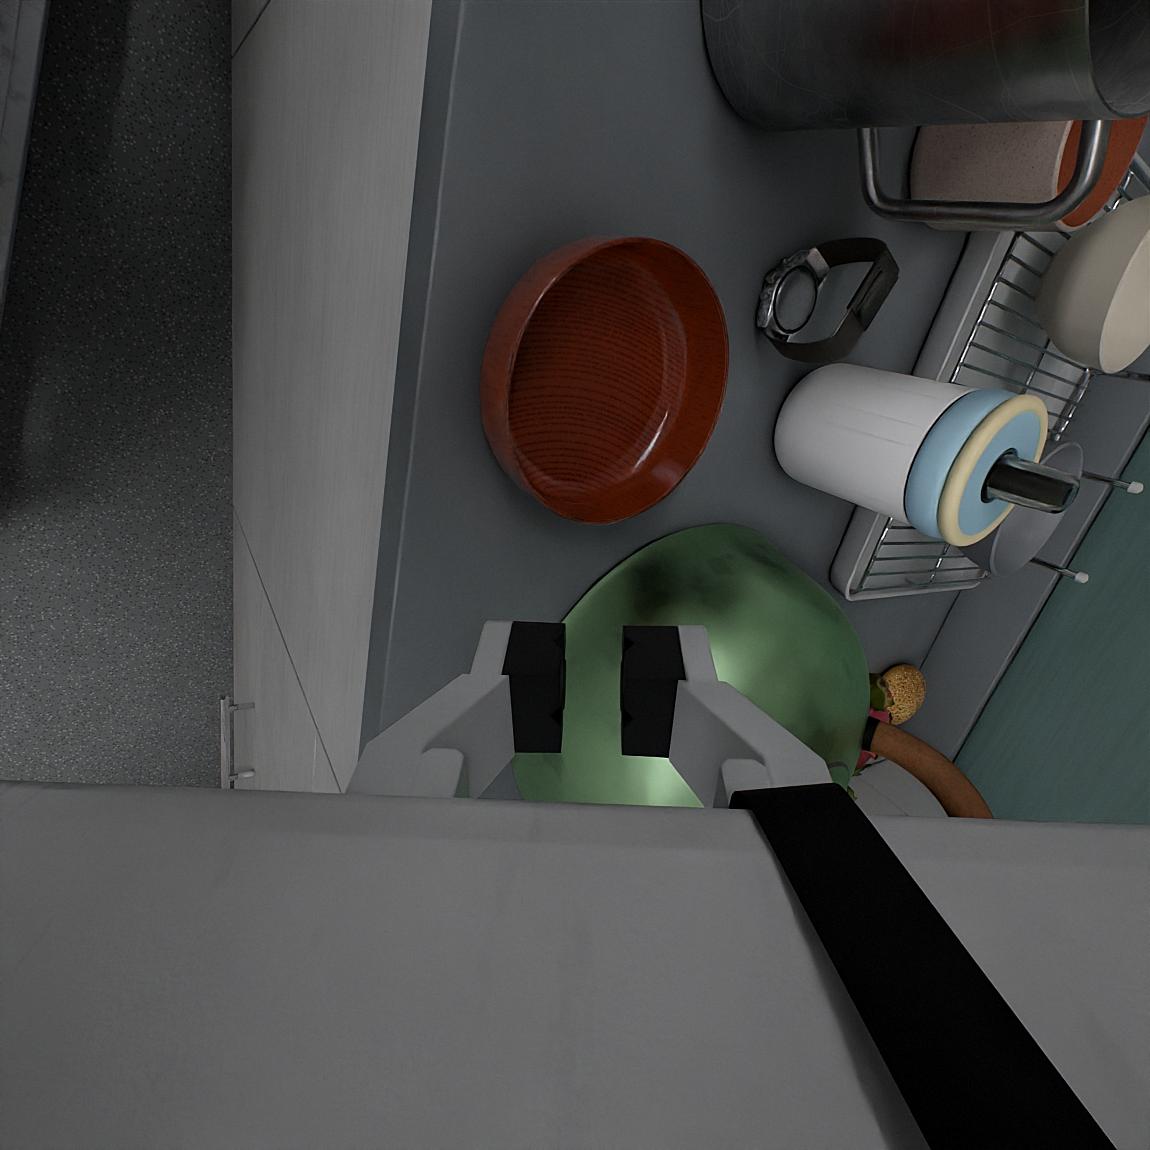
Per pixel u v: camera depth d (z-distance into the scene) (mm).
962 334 441
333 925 54
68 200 801
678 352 304
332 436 449
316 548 510
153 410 950
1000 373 494
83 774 1142
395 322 329
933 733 689
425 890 57
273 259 598
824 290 354
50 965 52
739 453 378
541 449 291
